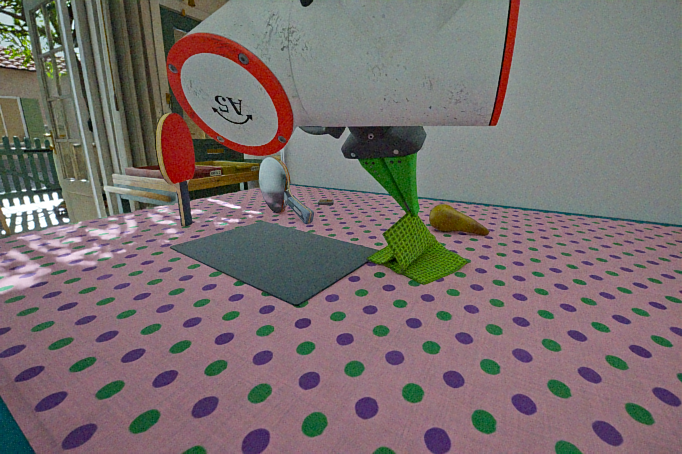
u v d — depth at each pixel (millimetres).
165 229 665
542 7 780
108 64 2067
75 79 2166
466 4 113
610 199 806
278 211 808
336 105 157
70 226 681
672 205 742
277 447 194
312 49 141
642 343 293
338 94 150
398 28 120
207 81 162
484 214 826
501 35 112
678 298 379
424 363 271
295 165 1331
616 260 507
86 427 202
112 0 2030
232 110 175
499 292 399
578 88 784
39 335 298
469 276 447
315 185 1302
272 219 756
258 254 517
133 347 285
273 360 273
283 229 662
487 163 944
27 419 205
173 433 201
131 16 2124
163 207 879
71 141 2417
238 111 174
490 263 494
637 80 720
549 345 293
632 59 715
